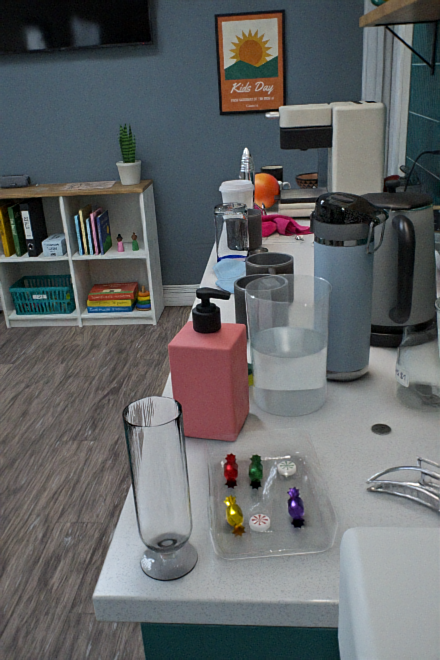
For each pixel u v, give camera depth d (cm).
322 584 53.9
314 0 311.8
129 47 327.5
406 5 119.1
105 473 225.0
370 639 33.5
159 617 54.3
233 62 325.0
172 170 350.7
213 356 71.1
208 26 320.5
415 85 201.4
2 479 225.2
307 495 65.1
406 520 60.8
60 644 157.9
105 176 355.3
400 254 87.4
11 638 160.5
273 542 59.0
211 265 144.1
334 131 171.2
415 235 93.1
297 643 54.1
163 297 378.6
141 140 345.7
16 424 260.8
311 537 59.3
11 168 358.0
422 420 77.3
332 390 85.8
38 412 269.2
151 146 346.5
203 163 347.8
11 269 367.3
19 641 159.5
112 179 355.6
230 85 329.6
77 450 239.9
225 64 325.8
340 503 63.7
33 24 320.5
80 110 342.2
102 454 236.4
